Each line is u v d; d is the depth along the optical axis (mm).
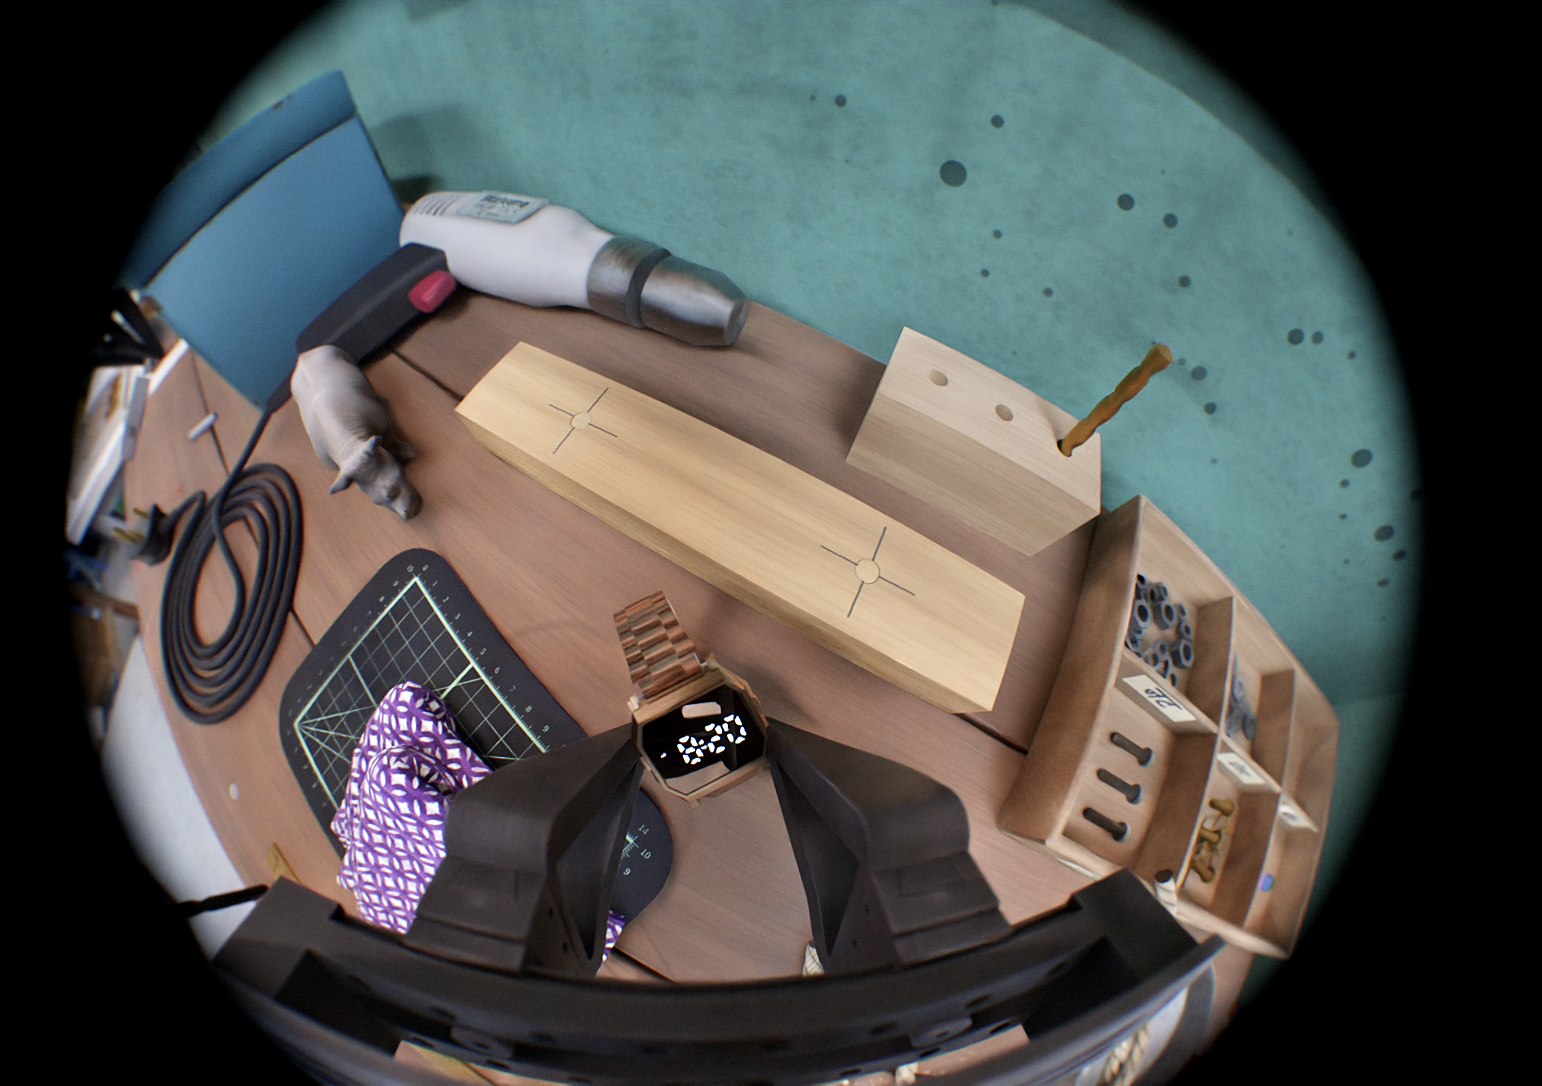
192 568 142
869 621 133
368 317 176
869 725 148
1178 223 80
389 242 213
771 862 129
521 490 177
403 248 186
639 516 142
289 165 114
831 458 190
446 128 199
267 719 125
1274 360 82
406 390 197
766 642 158
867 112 115
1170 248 88
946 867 56
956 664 128
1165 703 130
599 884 77
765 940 117
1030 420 147
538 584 162
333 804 116
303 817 112
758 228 189
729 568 137
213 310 120
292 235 144
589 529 171
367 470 132
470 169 232
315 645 146
